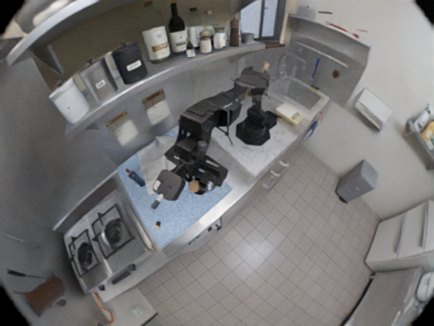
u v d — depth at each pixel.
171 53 0.539
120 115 0.586
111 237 0.565
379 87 0.636
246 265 1.090
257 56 0.952
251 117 0.726
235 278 1.028
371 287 0.585
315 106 1.014
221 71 0.847
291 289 0.916
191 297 0.925
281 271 1.030
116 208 0.652
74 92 0.260
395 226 0.724
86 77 0.260
